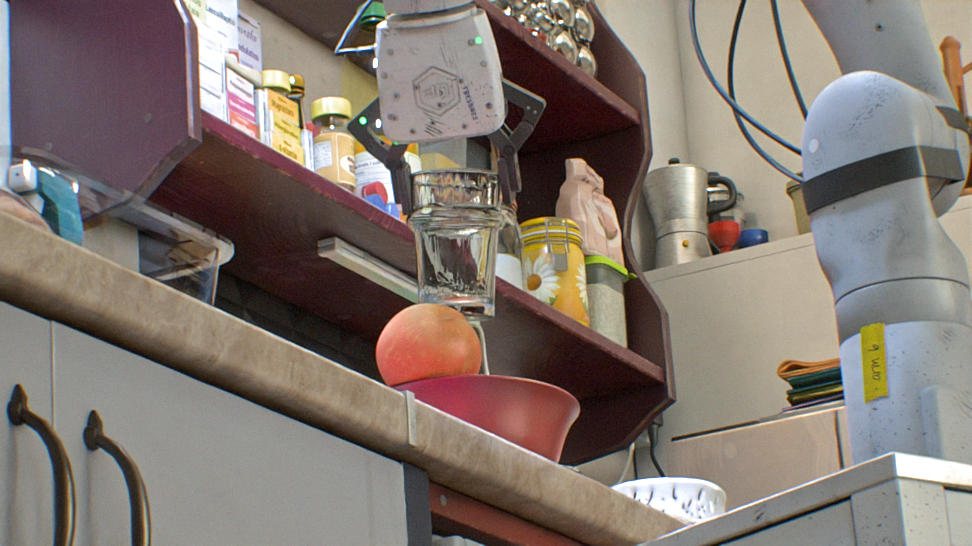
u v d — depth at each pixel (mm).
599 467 3566
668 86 4039
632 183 3399
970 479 1556
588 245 3272
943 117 1831
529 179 3475
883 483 1528
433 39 2164
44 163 2488
